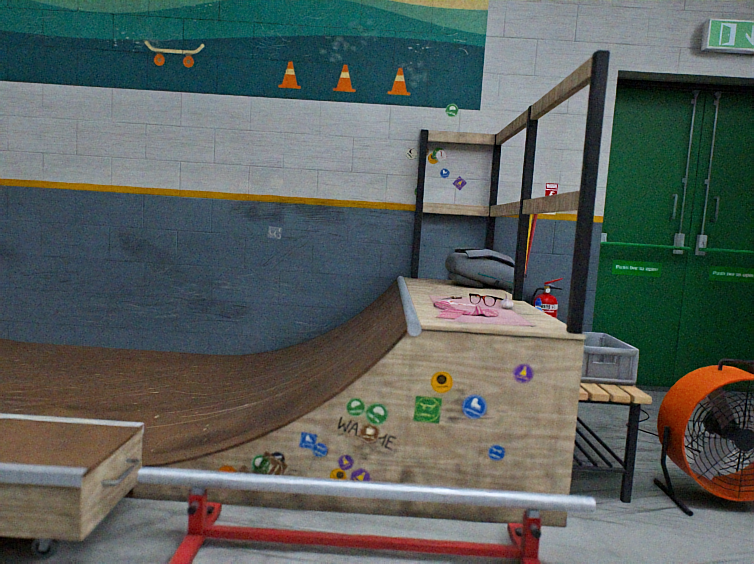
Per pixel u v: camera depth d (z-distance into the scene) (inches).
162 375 128.94
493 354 78.28
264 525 76.23
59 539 63.08
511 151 145.75
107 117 146.59
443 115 145.18
